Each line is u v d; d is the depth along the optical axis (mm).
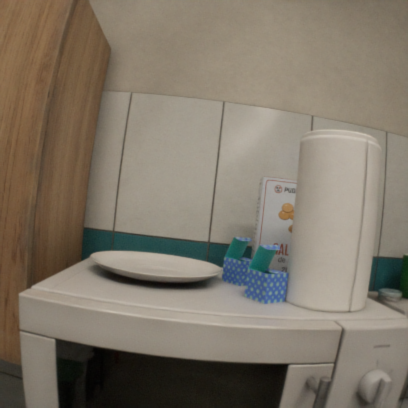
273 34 756
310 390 341
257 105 752
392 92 771
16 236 444
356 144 401
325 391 297
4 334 441
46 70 447
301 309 408
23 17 445
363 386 332
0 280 441
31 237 456
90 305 337
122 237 731
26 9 445
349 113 763
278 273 448
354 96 765
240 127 746
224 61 749
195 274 540
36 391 325
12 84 444
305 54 759
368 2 772
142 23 740
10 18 444
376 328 346
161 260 614
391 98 770
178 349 334
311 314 387
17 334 442
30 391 324
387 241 762
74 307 329
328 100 761
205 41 747
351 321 367
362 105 765
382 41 772
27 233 445
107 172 731
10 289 442
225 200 743
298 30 759
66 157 568
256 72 752
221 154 743
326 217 408
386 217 763
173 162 738
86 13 520
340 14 766
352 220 400
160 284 475
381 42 772
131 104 734
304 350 341
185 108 740
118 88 736
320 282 405
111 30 736
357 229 401
